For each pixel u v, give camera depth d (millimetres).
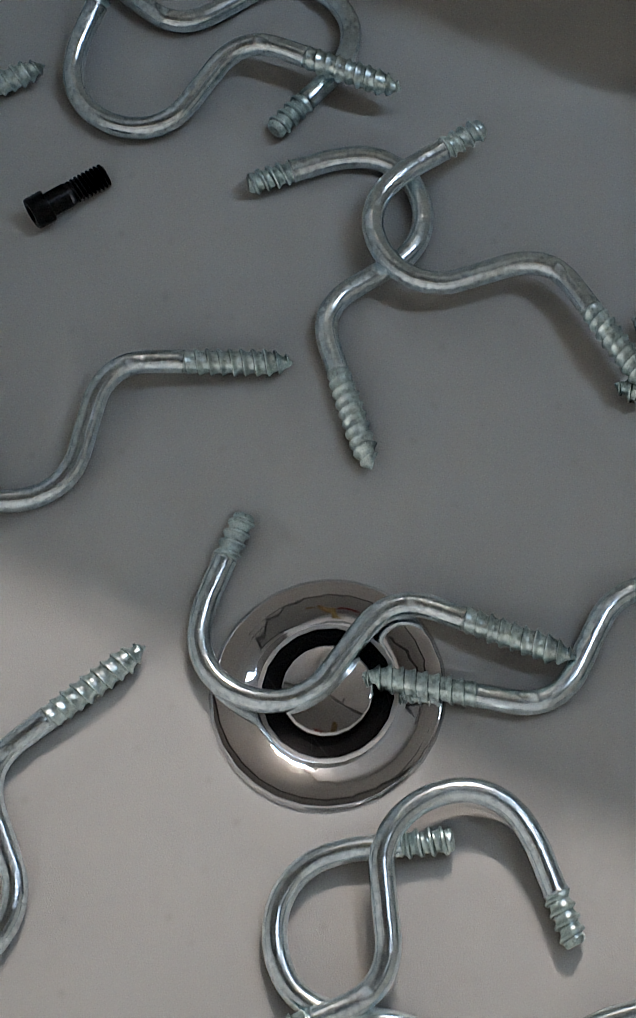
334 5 586
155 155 573
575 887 483
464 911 481
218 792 495
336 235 561
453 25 590
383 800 493
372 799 492
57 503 528
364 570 519
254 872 486
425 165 556
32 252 560
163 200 567
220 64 572
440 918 481
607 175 568
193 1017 472
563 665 507
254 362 535
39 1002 474
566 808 491
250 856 488
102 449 534
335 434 535
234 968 477
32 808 494
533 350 545
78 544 523
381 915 468
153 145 574
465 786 481
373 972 463
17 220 565
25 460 533
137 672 508
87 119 573
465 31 589
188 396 541
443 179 568
